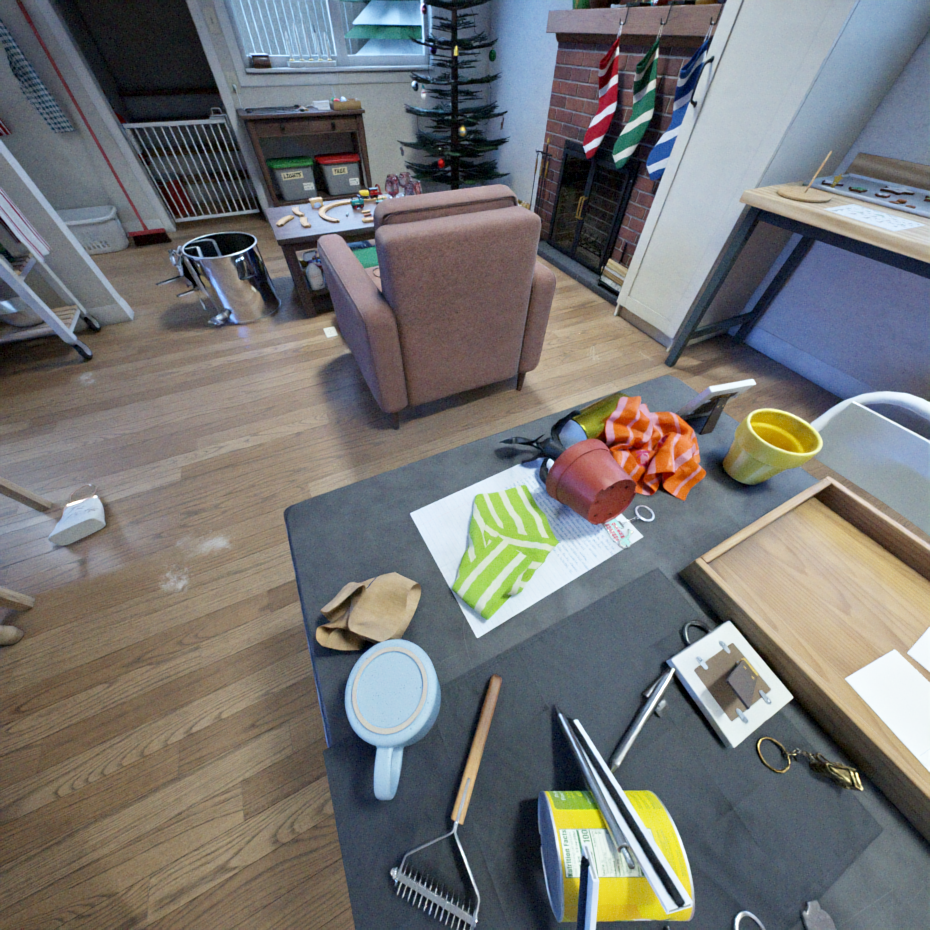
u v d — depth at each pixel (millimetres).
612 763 350
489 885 305
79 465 1513
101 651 1066
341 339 2144
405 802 338
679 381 750
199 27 2521
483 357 1510
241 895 770
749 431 525
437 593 463
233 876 788
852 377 1782
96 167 2774
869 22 1160
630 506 551
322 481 1473
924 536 1341
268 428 1664
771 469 531
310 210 2222
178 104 3690
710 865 314
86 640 1085
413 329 1267
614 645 426
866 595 459
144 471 1497
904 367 1614
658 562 494
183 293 2485
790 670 386
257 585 1197
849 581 470
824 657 412
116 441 1602
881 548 501
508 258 1220
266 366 1966
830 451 718
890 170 1449
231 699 994
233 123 2913
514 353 1571
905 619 440
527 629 437
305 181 3123
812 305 1829
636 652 421
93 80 2510
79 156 2702
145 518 1355
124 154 2783
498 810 335
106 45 3355
